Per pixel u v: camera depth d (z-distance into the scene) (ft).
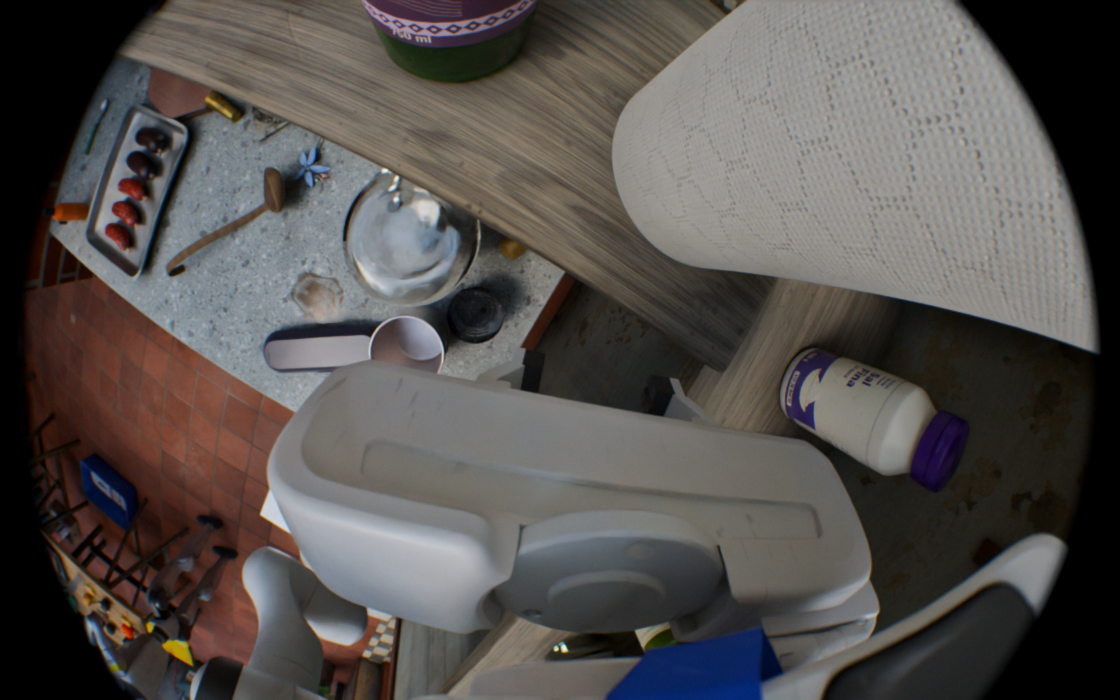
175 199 1.360
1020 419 0.485
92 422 3.624
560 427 0.386
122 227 1.231
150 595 2.678
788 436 0.977
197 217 1.444
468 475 0.318
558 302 5.053
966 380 0.687
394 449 0.323
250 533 5.021
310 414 0.298
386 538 0.215
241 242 1.571
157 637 2.401
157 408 4.049
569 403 0.427
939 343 0.810
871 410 0.618
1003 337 0.590
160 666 2.115
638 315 0.639
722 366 0.696
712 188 0.345
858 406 0.652
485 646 1.036
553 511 0.304
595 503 0.320
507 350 2.079
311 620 1.518
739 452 0.405
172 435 4.234
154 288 1.462
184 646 3.794
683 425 0.431
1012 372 0.542
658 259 0.609
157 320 1.519
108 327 3.415
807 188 0.232
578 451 0.361
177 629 2.821
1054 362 0.408
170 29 0.261
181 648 3.795
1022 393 0.497
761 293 0.670
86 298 3.104
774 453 0.414
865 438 0.623
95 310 3.237
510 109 0.492
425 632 3.613
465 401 0.390
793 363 0.876
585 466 0.346
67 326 3.024
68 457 3.492
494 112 0.489
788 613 0.269
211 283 1.580
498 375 0.490
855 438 0.653
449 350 2.011
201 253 1.512
